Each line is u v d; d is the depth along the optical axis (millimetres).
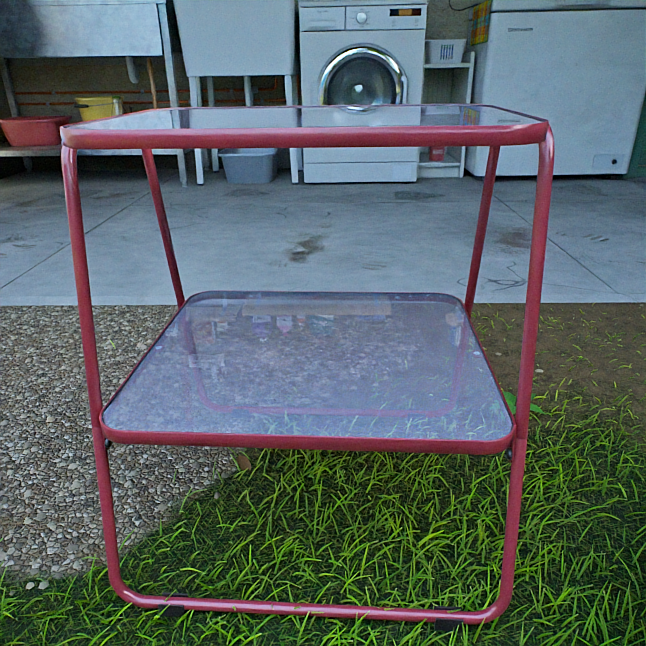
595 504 765
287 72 2658
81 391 1061
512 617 610
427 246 1852
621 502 768
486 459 857
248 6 2525
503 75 2617
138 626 599
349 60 2580
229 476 830
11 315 1399
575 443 890
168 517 756
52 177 3234
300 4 2516
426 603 628
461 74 2953
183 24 2567
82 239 522
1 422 967
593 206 2339
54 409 1006
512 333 1261
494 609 587
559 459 847
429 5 3023
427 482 811
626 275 1564
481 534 699
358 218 2220
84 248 525
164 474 837
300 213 2314
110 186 2945
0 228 2166
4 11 2546
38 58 3189
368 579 658
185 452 885
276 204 2480
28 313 1415
